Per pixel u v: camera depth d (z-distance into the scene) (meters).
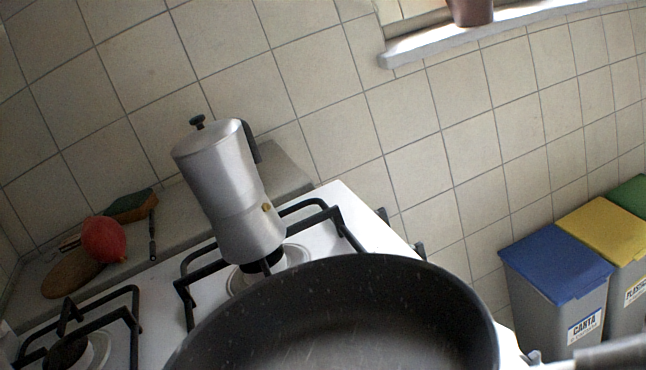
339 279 0.402
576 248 1.157
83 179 0.883
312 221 0.574
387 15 1.015
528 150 1.188
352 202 0.663
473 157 1.144
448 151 1.115
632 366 0.207
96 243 0.684
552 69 1.101
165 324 0.568
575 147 1.236
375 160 1.068
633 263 1.082
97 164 0.880
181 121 0.900
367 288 0.395
